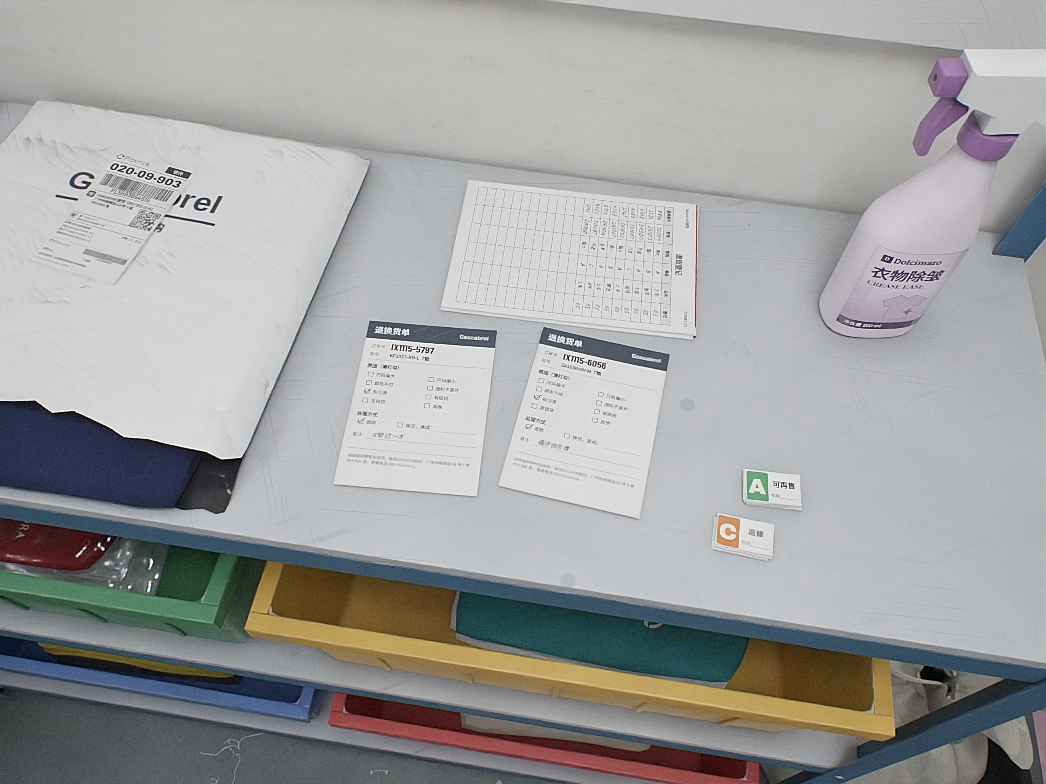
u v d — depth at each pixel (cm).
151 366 62.2
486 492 61.5
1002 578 59.2
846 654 84.0
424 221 75.2
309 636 78.3
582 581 58.1
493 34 68.2
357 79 74.1
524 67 70.4
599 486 61.8
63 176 71.9
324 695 141.3
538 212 75.8
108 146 74.0
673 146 75.0
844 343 69.6
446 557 58.7
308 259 69.0
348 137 80.0
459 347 68.0
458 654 77.8
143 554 104.5
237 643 100.3
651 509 61.1
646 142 75.1
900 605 57.9
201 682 141.5
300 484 61.3
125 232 68.7
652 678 77.2
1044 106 51.4
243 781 148.5
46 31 74.9
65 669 120.1
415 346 68.0
